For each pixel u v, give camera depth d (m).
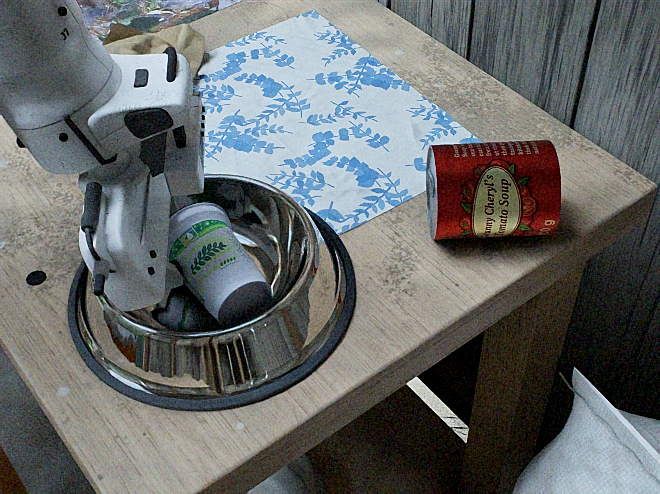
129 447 0.714
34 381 0.760
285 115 0.990
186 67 0.661
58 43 0.588
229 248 0.753
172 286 0.757
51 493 1.660
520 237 0.856
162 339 0.721
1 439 1.741
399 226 0.870
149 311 0.790
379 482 1.384
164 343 0.721
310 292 0.757
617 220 0.885
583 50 1.017
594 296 1.212
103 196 0.660
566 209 0.879
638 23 0.937
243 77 1.038
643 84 0.970
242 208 0.849
